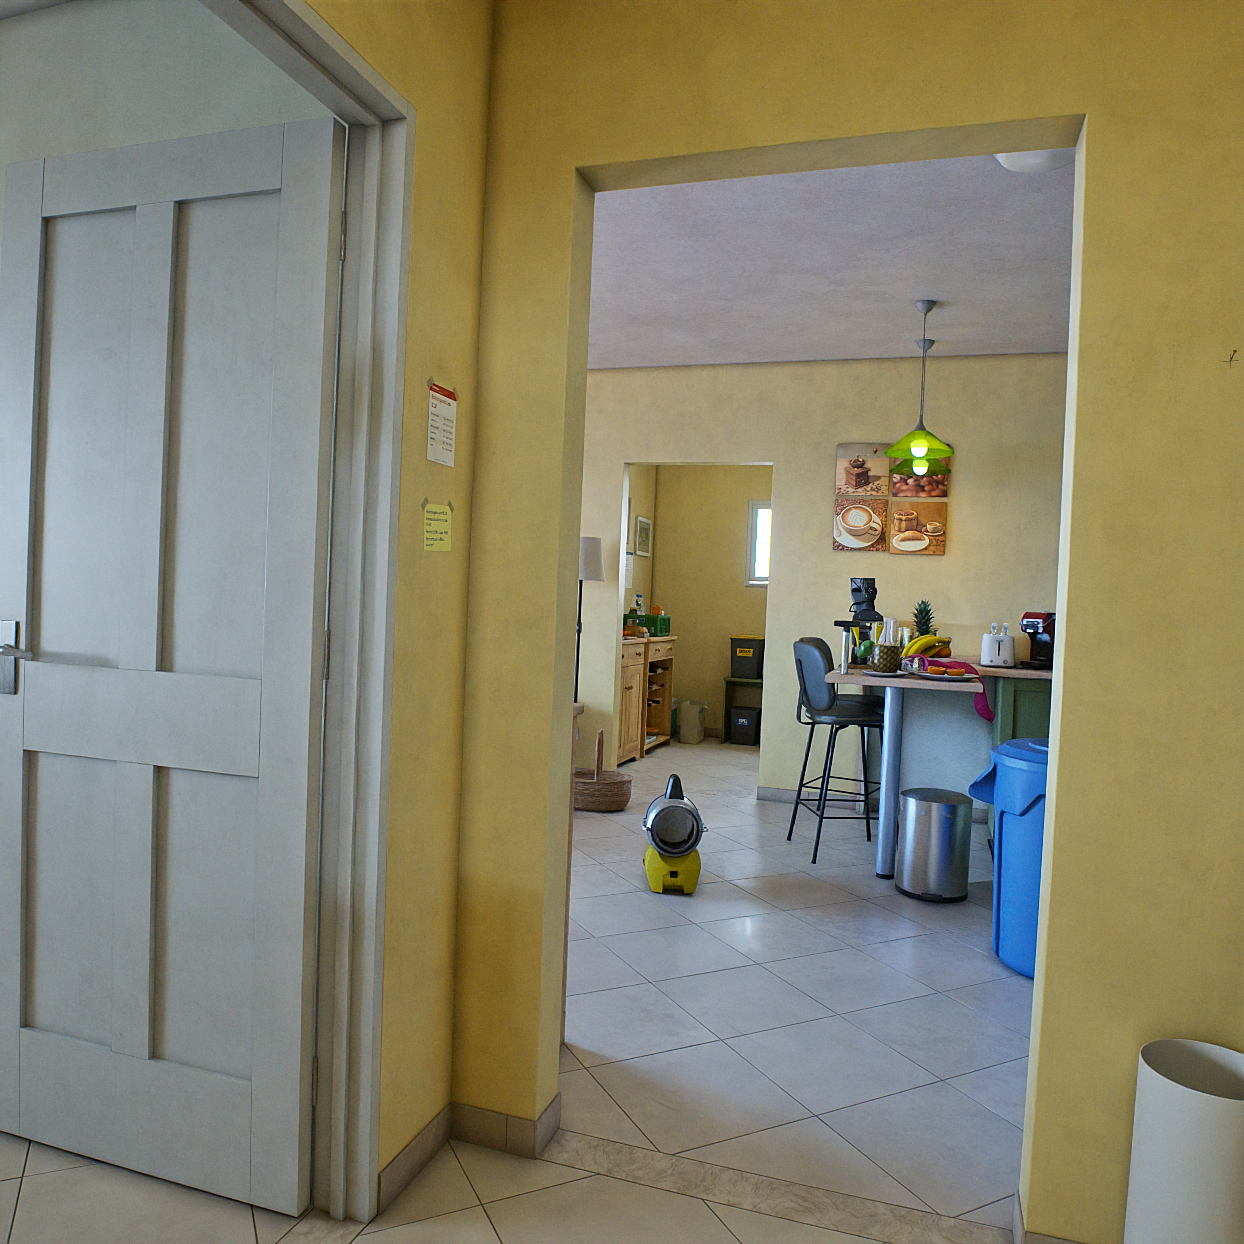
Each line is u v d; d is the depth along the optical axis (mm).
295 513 1650
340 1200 1675
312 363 1637
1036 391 5081
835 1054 2407
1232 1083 1466
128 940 1768
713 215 3470
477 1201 1753
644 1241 1661
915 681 3757
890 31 1659
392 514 1650
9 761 1849
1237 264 1490
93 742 1786
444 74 1736
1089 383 1563
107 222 1783
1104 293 1554
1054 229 3436
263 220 1681
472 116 1848
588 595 5925
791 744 5525
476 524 1931
